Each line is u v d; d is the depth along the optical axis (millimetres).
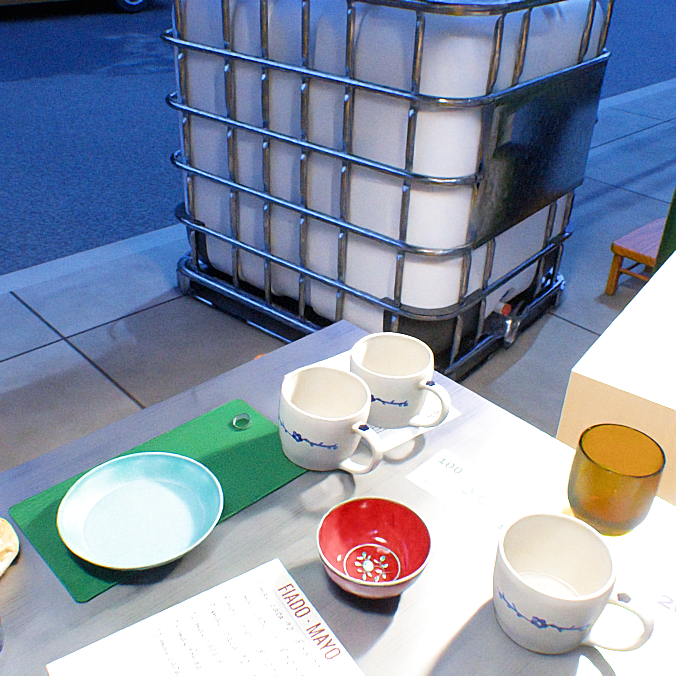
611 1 2386
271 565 664
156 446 809
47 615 627
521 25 2013
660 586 674
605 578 616
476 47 1930
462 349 2486
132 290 3003
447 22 1928
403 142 2077
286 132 2340
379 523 698
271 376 930
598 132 5092
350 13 2001
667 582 679
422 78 1965
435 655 607
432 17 1948
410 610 643
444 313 2261
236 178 2577
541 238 2679
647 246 2977
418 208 2136
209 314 2865
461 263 2252
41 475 768
